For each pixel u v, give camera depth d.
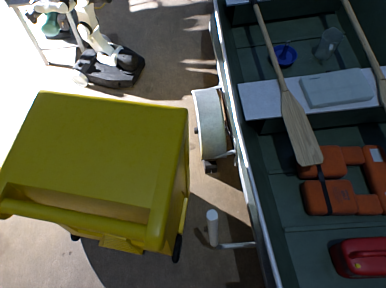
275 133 2.278
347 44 2.586
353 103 2.040
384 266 1.678
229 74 2.100
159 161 1.494
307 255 1.896
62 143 1.589
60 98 1.723
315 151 1.882
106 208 1.566
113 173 1.487
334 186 1.965
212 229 1.564
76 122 1.640
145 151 1.525
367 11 2.482
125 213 1.573
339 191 1.950
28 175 1.524
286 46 2.430
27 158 1.568
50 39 3.513
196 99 2.514
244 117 2.078
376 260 1.692
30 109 1.707
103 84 3.337
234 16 2.658
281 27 2.731
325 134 2.242
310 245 1.920
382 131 2.217
